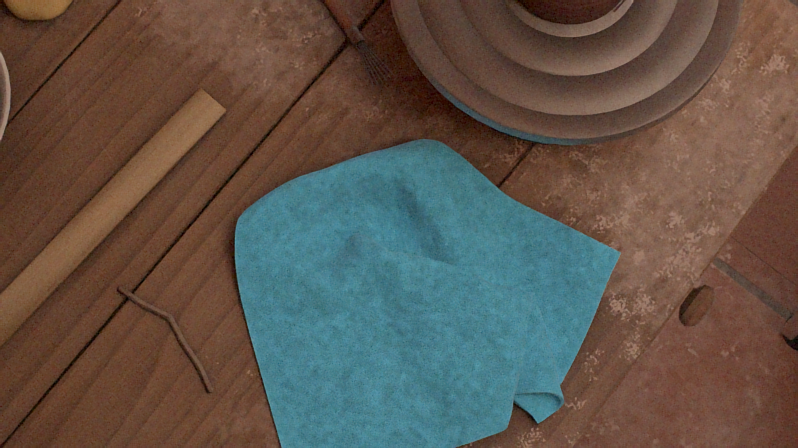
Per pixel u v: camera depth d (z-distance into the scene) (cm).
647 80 97.4
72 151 107.2
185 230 106.4
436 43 97.8
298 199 103.9
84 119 107.9
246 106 108.4
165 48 109.4
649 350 186.0
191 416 102.4
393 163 104.0
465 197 104.9
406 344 103.3
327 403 102.6
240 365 103.4
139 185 106.0
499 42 97.9
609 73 97.5
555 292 104.3
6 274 104.7
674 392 184.7
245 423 102.4
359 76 109.1
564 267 104.1
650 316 104.9
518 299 102.6
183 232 106.3
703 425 183.7
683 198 107.2
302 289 103.7
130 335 103.8
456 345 102.3
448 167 104.9
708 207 107.1
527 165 107.6
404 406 102.6
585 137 96.3
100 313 104.2
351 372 103.2
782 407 184.5
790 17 111.1
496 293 102.6
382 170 104.0
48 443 101.7
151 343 103.7
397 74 109.2
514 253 105.5
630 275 105.7
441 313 103.0
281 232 104.0
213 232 105.8
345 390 102.8
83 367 103.1
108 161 107.1
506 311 102.2
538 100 96.9
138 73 108.9
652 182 107.5
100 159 107.1
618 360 104.0
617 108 96.9
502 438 102.5
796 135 108.6
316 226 105.3
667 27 98.4
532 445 102.4
